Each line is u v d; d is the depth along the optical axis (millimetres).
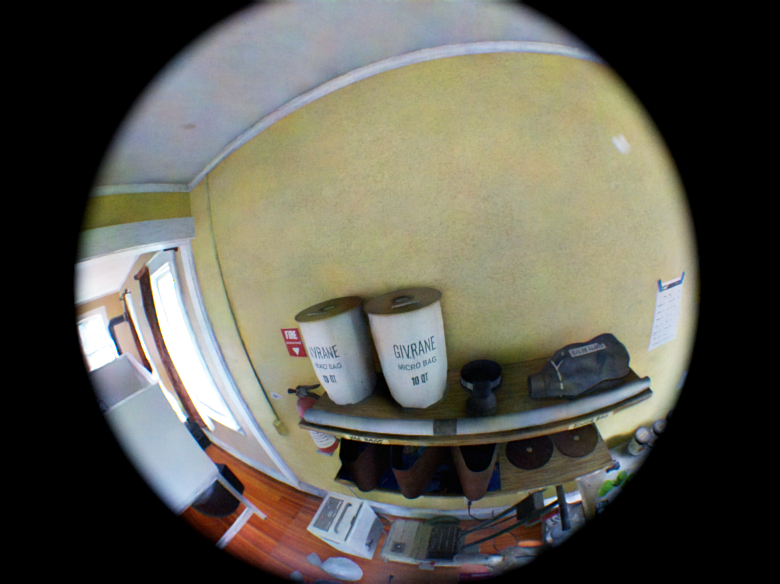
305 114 612
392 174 595
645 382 251
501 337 617
